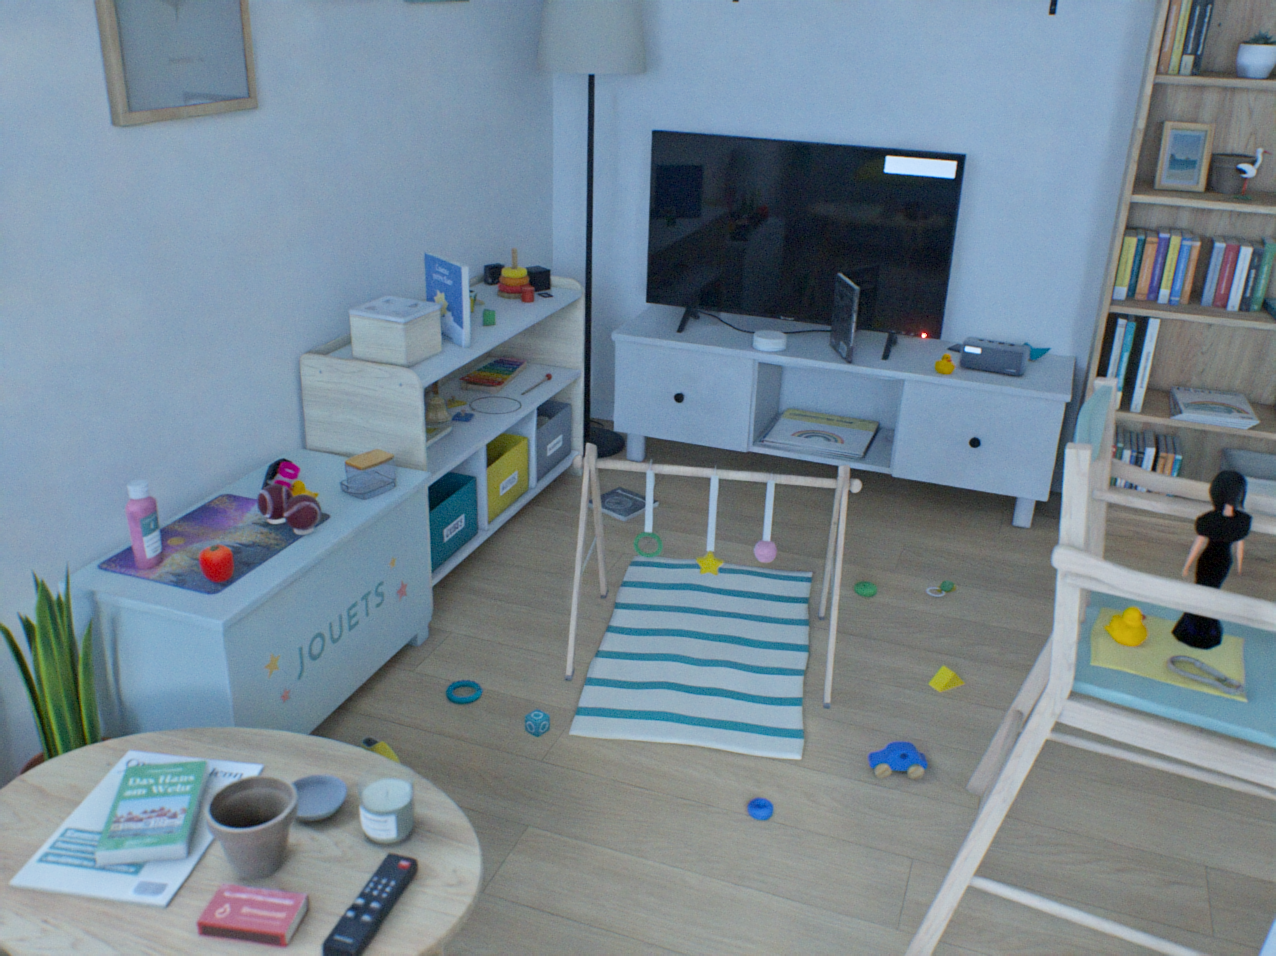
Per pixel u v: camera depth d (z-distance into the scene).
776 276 3.660
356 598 2.495
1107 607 1.959
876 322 3.603
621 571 3.213
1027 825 2.292
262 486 2.563
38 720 2.055
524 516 3.517
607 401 4.281
